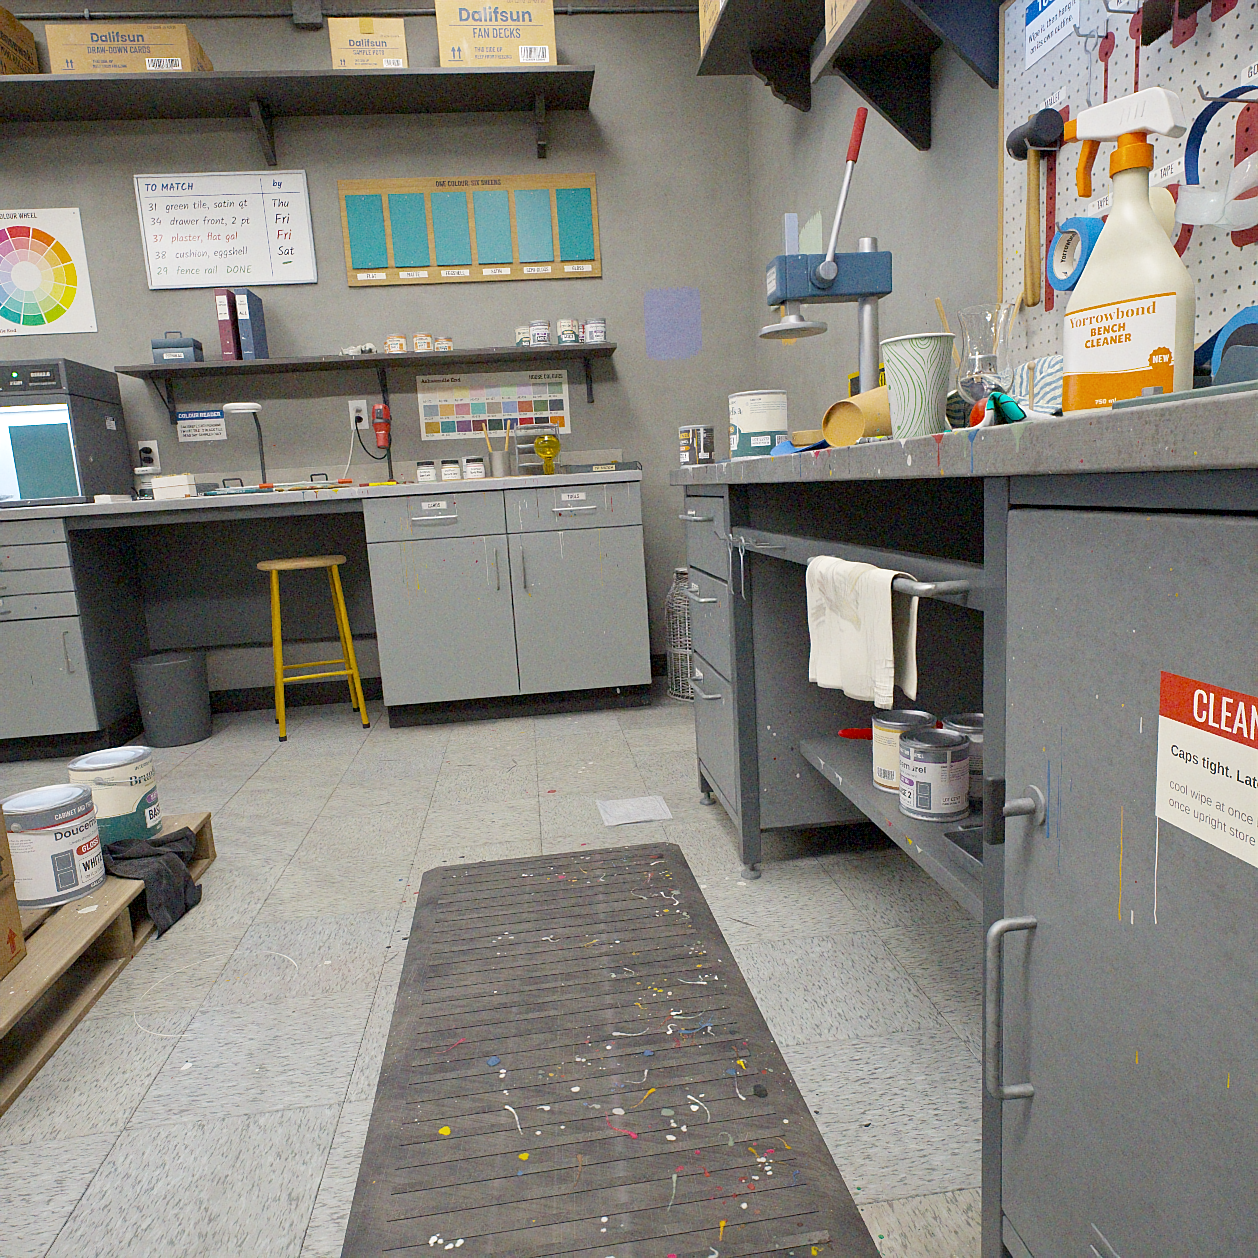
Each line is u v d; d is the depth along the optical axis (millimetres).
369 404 3668
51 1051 1441
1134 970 638
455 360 3569
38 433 3174
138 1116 1285
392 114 3508
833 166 2766
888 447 921
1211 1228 581
